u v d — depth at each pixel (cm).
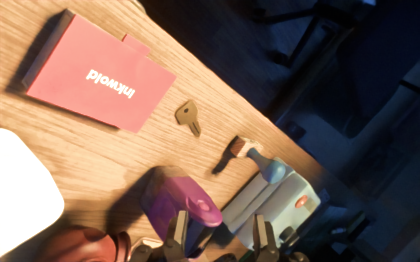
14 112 23.7
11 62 21.7
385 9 102.6
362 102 127.5
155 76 26.8
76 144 28.3
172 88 31.0
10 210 23.4
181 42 123.9
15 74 22.3
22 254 31.9
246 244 46.5
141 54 24.9
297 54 152.0
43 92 22.1
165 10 112.6
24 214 24.3
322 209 79.5
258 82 164.5
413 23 113.2
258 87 166.8
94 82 23.9
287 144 50.9
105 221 36.2
